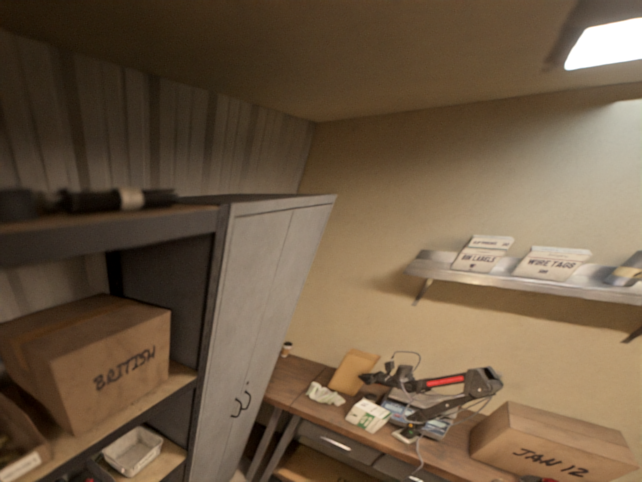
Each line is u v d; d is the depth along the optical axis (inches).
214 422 48.46
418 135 45.90
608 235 39.50
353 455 59.68
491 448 47.02
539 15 19.32
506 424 45.36
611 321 42.96
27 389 28.28
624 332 42.71
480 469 47.68
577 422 44.72
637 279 37.12
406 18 19.38
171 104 31.32
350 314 65.78
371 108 43.32
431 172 46.99
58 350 21.82
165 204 22.16
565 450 41.38
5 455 23.45
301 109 43.13
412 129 45.99
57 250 15.11
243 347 40.89
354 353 62.52
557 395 50.66
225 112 37.00
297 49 23.61
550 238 42.72
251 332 40.24
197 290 30.10
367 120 48.67
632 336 42.23
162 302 34.52
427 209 49.41
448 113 42.96
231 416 53.49
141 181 33.32
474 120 41.79
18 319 27.07
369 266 58.85
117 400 28.81
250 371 48.72
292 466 83.05
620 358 44.16
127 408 30.22
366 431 55.33
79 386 23.79
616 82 33.45
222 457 65.46
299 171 57.35
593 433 42.76
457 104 41.95
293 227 33.37
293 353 80.41
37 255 14.51
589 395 48.19
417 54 24.98
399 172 49.34
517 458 45.51
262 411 99.81
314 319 71.73
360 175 52.74
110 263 35.70
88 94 25.42
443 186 46.92
